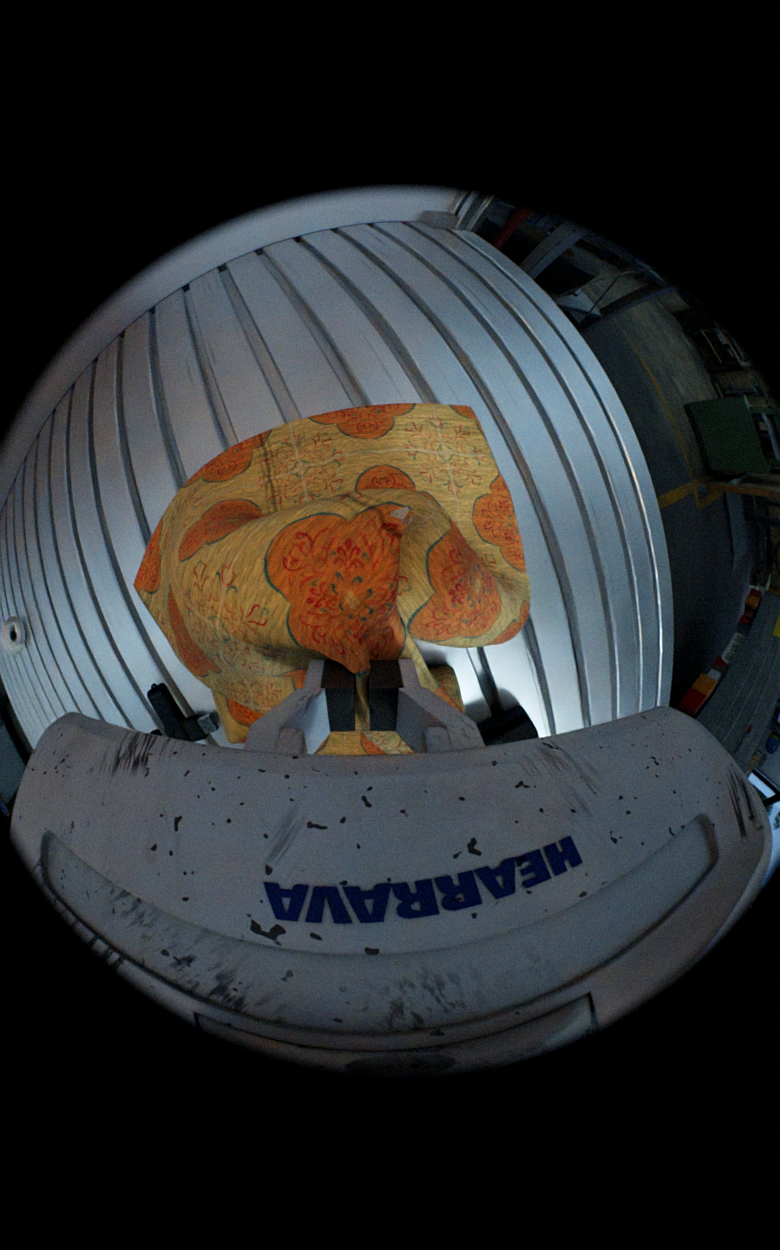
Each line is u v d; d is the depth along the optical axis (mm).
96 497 115
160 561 134
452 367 136
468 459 152
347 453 135
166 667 159
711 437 822
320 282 94
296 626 87
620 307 261
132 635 148
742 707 567
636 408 906
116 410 94
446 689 175
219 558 84
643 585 202
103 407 85
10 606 91
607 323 696
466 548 97
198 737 166
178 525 116
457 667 191
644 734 54
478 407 147
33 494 76
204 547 88
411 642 99
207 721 166
